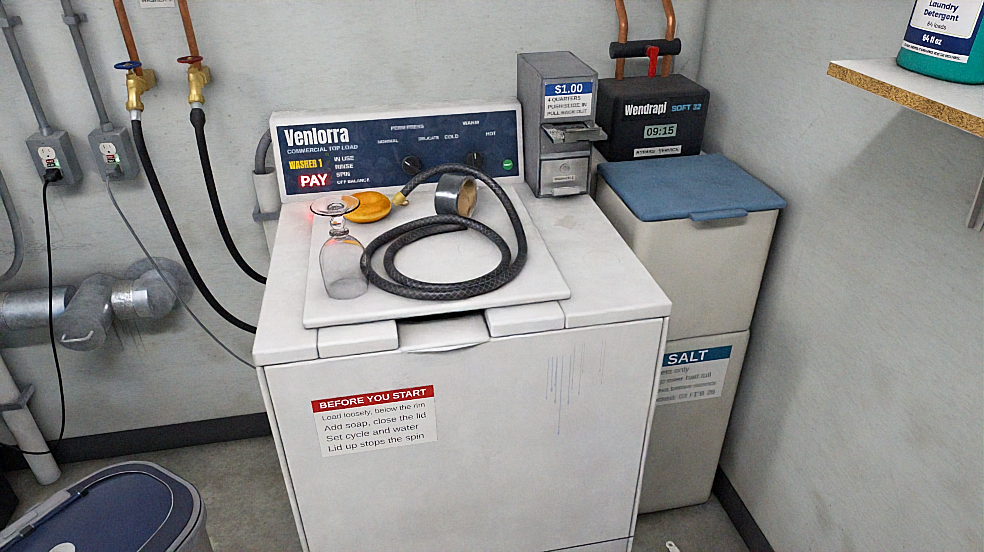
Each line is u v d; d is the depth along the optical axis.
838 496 1.336
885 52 1.092
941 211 1.016
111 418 1.948
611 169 1.494
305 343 1.003
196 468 1.977
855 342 1.238
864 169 1.168
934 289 1.045
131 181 1.598
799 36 1.304
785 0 1.335
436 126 1.451
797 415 1.446
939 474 1.075
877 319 1.176
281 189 1.432
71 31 1.384
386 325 1.041
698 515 1.810
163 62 1.474
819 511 1.404
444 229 1.259
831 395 1.324
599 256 1.222
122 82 1.480
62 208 1.601
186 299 1.785
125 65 1.360
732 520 1.786
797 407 1.443
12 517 1.832
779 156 1.410
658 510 1.811
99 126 1.519
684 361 1.526
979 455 0.996
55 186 1.571
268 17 1.466
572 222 1.344
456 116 1.452
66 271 1.686
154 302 1.676
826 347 1.324
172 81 1.498
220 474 1.956
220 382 1.954
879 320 1.171
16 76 1.434
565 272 1.174
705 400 1.610
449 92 1.629
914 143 1.054
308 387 1.038
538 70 1.344
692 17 1.644
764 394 1.569
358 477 1.162
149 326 1.813
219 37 1.469
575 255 1.226
